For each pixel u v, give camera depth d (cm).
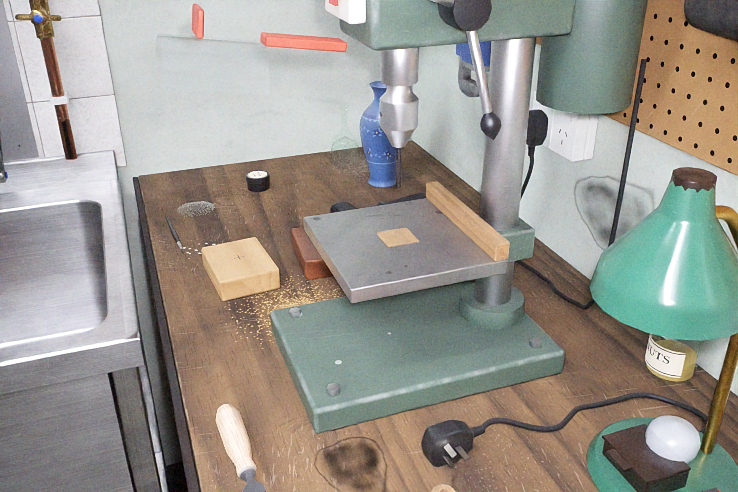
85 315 147.3
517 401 84.1
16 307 141.8
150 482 110.4
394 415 82.1
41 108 137.4
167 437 181.3
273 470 74.6
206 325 98.8
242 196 138.5
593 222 106.6
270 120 154.5
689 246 56.0
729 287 56.0
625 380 87.4
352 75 156.4
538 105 108.1
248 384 87.3
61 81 133.5
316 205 134.5
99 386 98.3
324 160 155.6
